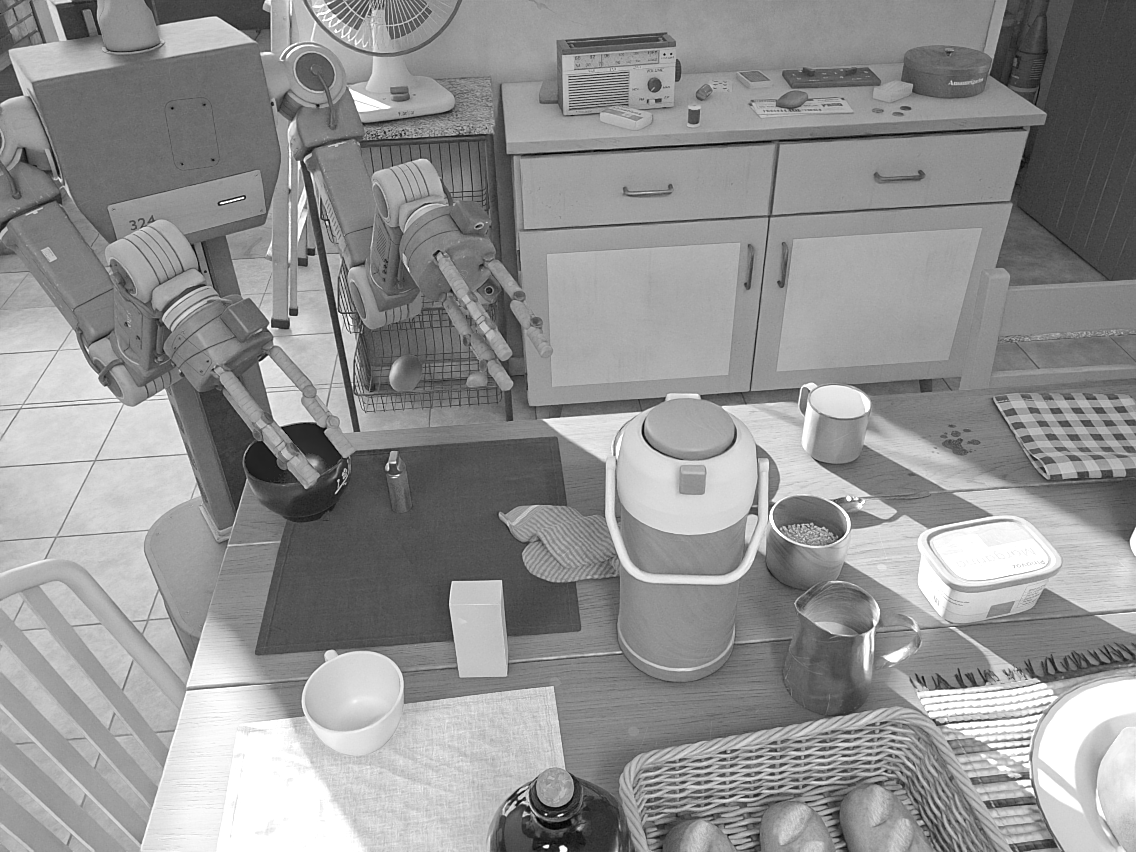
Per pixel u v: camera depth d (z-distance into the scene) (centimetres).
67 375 288.0
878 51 233.9
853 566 109.2
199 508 196.8
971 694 94.2
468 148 237.0
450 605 91.3
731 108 211.0
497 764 89.5
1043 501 117.3
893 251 221.1
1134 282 140.3
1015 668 96.9
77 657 108.2
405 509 118.1
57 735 103.3
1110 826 81.7
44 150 122.6
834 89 219.8
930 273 225.5
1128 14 297.8
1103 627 101.1
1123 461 119.2
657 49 203.6
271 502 112.5
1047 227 349.7
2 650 201.7
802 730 82.2
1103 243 319.5
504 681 97.3
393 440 130.7
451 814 85.5
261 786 88.2
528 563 110.0
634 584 91.3
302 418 267.0
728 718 93.0
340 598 107.0
